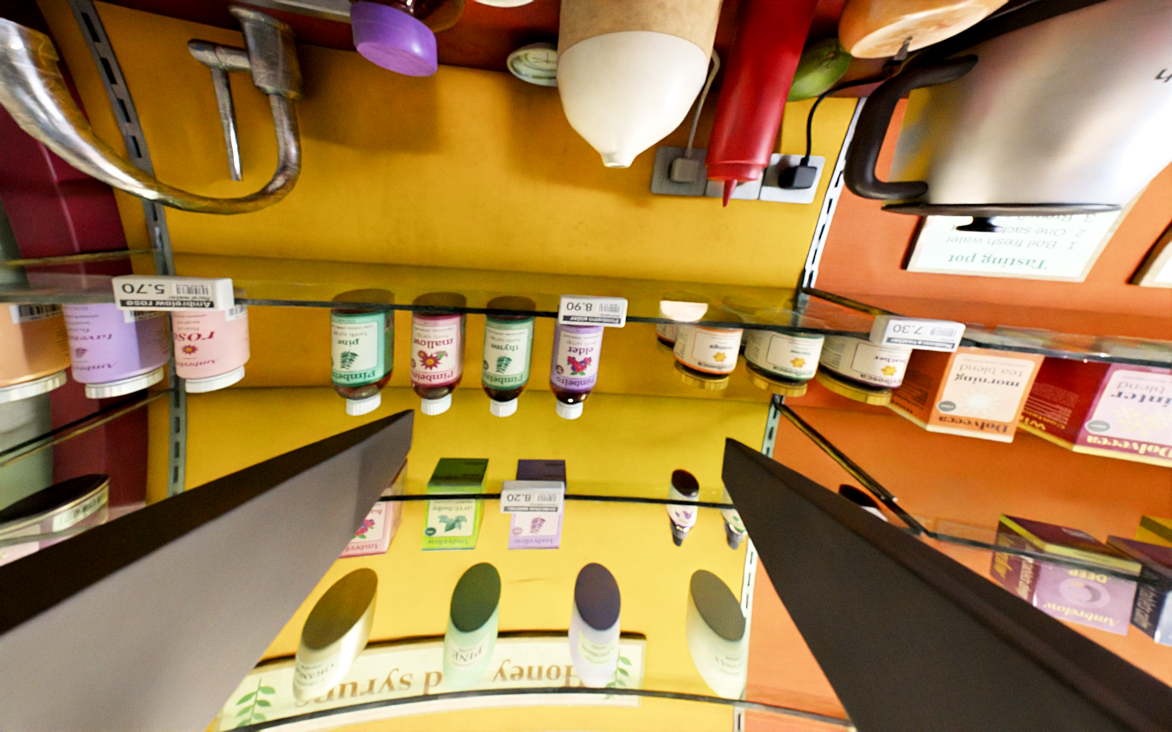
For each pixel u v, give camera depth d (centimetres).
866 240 52.6
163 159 46.5
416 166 47.6
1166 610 42.9
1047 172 28.2
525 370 37.0
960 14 22.0
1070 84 27.2
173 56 44.2
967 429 38.6
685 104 25.6
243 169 47.0
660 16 21.7
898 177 34.7
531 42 37.2
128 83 44.7
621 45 22.1
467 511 39.1
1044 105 27.8
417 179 48.0
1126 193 28.4
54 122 26.0
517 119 46.7
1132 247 54.0
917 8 21.7
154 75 44.6
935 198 31.8
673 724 70.8
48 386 36.1
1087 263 53.6
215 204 34.5
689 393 57.6
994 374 37.2
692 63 23.4
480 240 50.3
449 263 50.9
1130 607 42.8
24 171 43.1
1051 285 55.0
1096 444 39.2
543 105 46.4
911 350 39.9
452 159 47.5
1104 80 26.7
